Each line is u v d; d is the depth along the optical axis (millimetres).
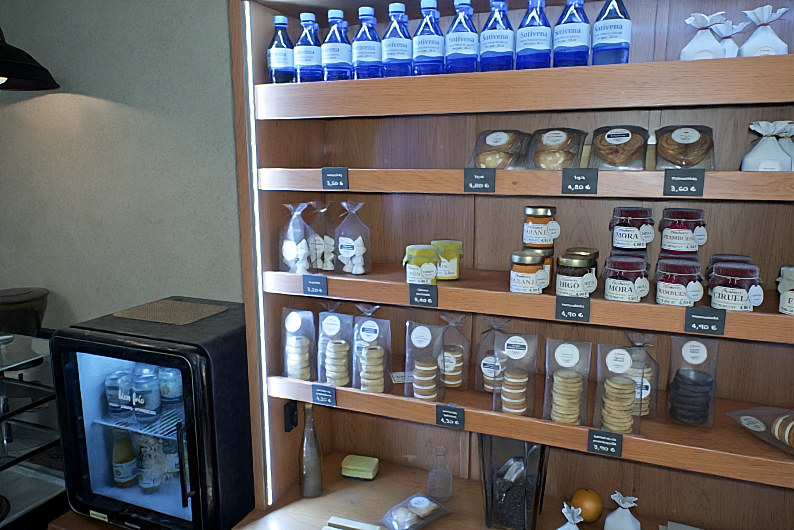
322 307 1607
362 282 1225
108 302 1995
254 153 1264
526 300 1098
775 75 892
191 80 1709
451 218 1458
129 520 1444
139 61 1770
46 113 1955
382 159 1501
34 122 1984
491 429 1170
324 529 1293
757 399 1263
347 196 1558
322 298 1604
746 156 966
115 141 1860
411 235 1506
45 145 1982
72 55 1868
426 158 1456
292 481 1523
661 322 1014
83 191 1951
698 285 1024
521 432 1147
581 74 995
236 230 1739
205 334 1391
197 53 1685
